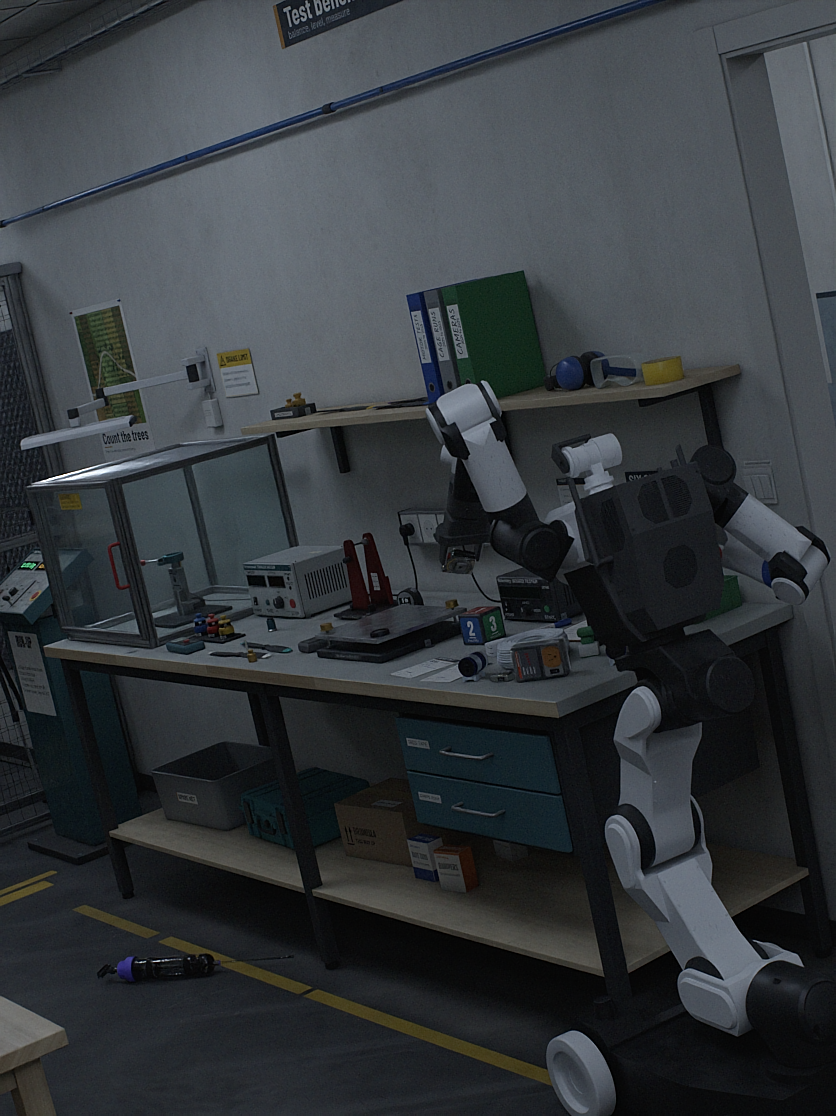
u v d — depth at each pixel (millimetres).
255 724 6528
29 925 6141
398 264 5309
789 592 3852
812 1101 3555
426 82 4998
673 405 4568
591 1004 4580
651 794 3840
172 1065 4752
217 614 5990
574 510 3675
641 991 4591
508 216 4875
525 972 4874
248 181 5815
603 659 4277
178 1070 4713
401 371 5431
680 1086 3686
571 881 4771
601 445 3791
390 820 5174
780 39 3993
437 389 4880
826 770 4467
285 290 5807
